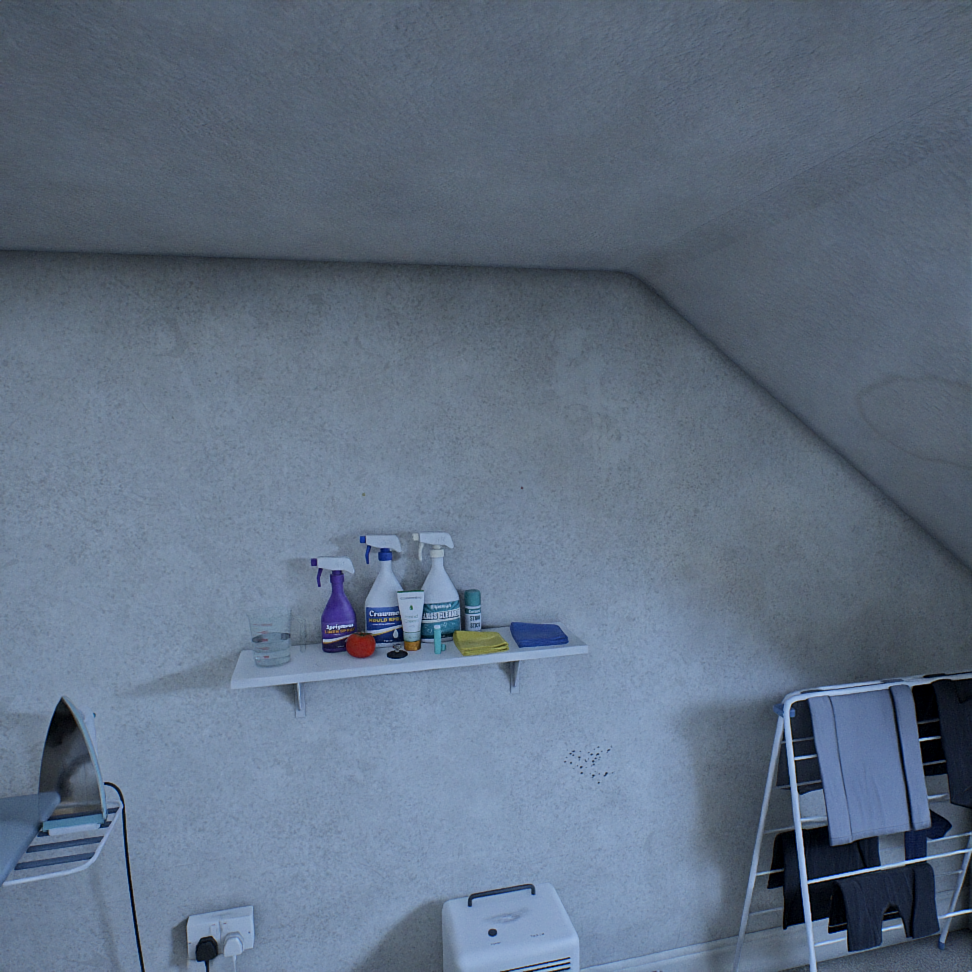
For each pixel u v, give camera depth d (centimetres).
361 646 155.4
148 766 162.1
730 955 204.4
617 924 195.8
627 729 190.8
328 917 175.7
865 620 206.1
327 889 175.0
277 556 164.5
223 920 165.9
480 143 94.2
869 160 100.8
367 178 106.9
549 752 185.9
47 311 148.5
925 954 214.6
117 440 154.1
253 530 162.7
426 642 166.9
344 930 177.1
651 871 196.8
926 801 170.2
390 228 134.8
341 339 163.3
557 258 162.6
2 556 150.9
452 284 168.2
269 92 78.6
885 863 216.4
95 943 163.0
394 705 174.6
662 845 196.9
